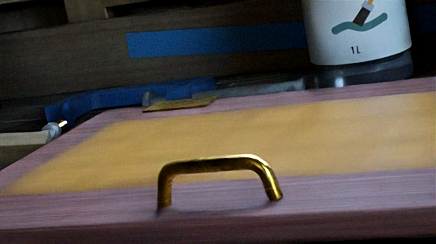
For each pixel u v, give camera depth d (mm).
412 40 981
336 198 508
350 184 525
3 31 1242
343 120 648
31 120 1028
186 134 690
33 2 1215
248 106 738
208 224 516
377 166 544
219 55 1062
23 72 1160
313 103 710
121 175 621
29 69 1156
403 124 613
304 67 1031
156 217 532
